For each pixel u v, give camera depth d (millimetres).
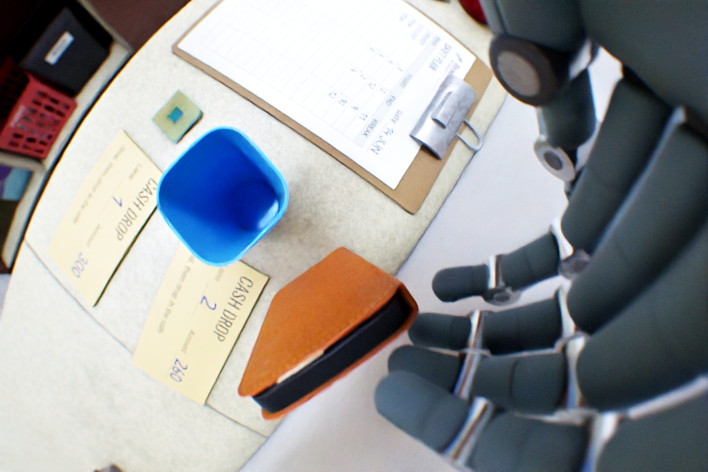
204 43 195
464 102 245
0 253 624
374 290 94
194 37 192
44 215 161
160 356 189
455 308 149
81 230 170
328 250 228
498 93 271
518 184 168
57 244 163
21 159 576
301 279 201
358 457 119
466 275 94
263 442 215
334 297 114
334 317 93
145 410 186
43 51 454
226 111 207
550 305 61
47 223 163
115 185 180
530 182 156
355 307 90
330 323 90
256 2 205
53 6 444
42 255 160
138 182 185
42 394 149
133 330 187
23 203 673
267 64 210
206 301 200
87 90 752
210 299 201
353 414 154
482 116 264
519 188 164
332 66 223
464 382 61
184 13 192
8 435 118
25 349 147
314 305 121
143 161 186
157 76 190
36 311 156
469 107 250
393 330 84
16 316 146
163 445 188
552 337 57
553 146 62
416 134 236
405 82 239
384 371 164
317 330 91
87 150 174
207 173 147
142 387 186
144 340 185
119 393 179
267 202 214
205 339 199
